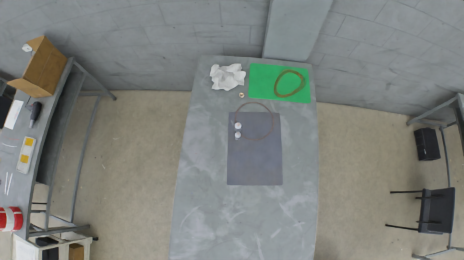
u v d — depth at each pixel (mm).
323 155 1911
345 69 1469
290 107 1159
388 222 1654
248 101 1178
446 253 1433
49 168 1294
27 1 817
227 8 1066
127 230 1743
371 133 1959
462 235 1464
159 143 2008
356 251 1595
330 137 1965
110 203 1827
